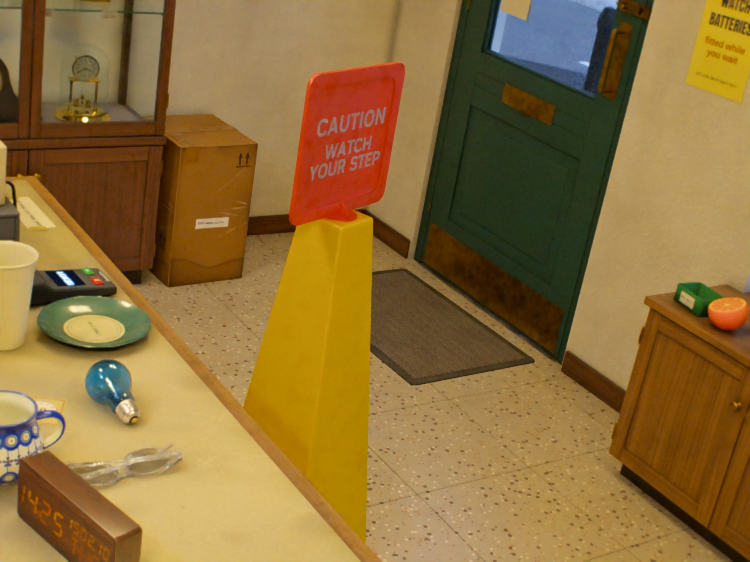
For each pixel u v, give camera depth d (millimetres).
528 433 3465
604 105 3646
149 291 3946
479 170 4210
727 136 3230
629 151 3546
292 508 1352
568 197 3836
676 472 3079
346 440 2079
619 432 3237
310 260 1934
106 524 1147
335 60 4438
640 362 3144
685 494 3055
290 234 4642
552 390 3750
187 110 4182
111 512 1166
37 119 3485
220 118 4270
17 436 1264
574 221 3811
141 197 3798
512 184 4063
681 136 3368
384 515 2955
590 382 3771
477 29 4137
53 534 1210
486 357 3882
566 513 3098
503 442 3392
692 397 3007
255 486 1381
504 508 3073
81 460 1372
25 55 3381
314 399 1973
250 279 4173
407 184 4555
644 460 3173
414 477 3141
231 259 4107
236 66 4215
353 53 4470
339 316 1952
